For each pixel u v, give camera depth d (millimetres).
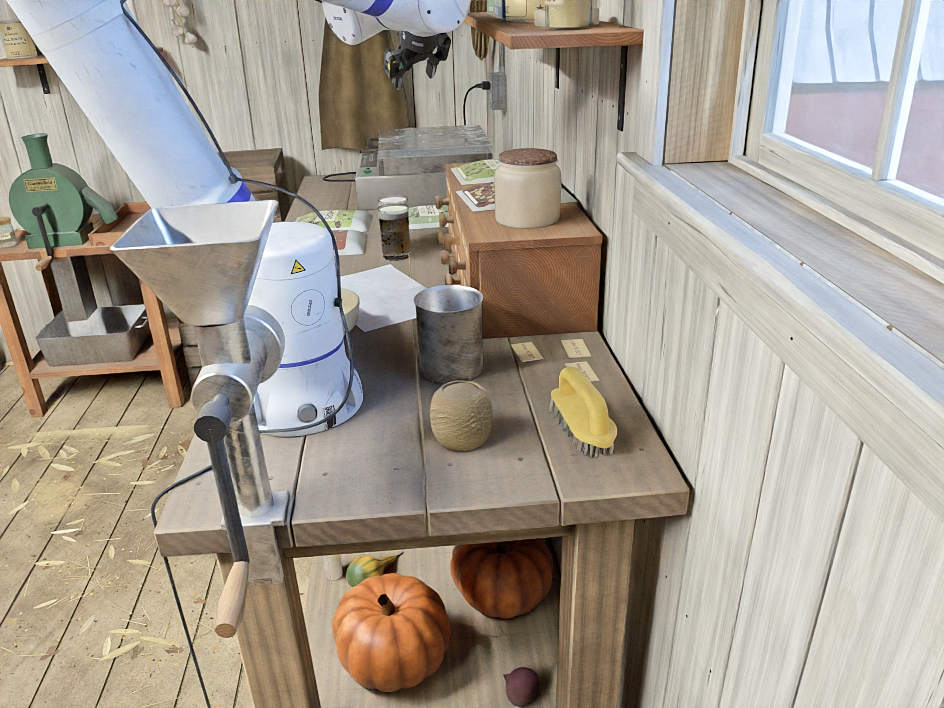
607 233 1361
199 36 2854
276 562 967
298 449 1105
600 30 1075
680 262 1002
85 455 2685
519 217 1376
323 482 1031
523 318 1403
